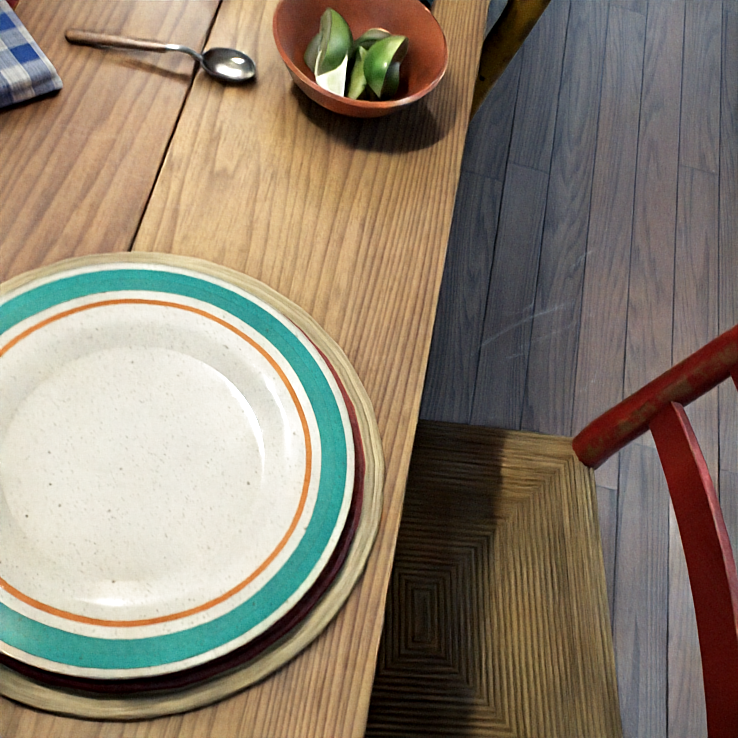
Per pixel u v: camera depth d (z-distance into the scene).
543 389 1.542
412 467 0.930
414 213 0.697
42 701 0.495
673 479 0.853
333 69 0.697
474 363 1.538
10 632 0.488
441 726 0.822
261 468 0.569
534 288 1.632
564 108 1.845
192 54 0.707
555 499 0.945
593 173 1.782
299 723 0.519
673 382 0.840
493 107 1.809
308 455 0.567
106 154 0.666
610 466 1.500
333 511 0.551
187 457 0.564
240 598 0.520
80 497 0.541
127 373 0.582
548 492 0.946
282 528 0.543
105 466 0.552
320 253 0.664
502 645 0.864
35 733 0.493
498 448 0.966
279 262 0.654
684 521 0.835
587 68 1.908
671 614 1.406
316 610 0.543
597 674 0.880
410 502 0.910
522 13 0.944
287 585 0.527
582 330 1.611
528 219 1.700
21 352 0.562
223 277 0.632
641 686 1.348
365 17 0.743
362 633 0.548
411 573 0.882
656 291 1.682
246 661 0.524
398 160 0.717
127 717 0.500
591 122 1.842
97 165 0.660
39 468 0.544
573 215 1.725
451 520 0.912
